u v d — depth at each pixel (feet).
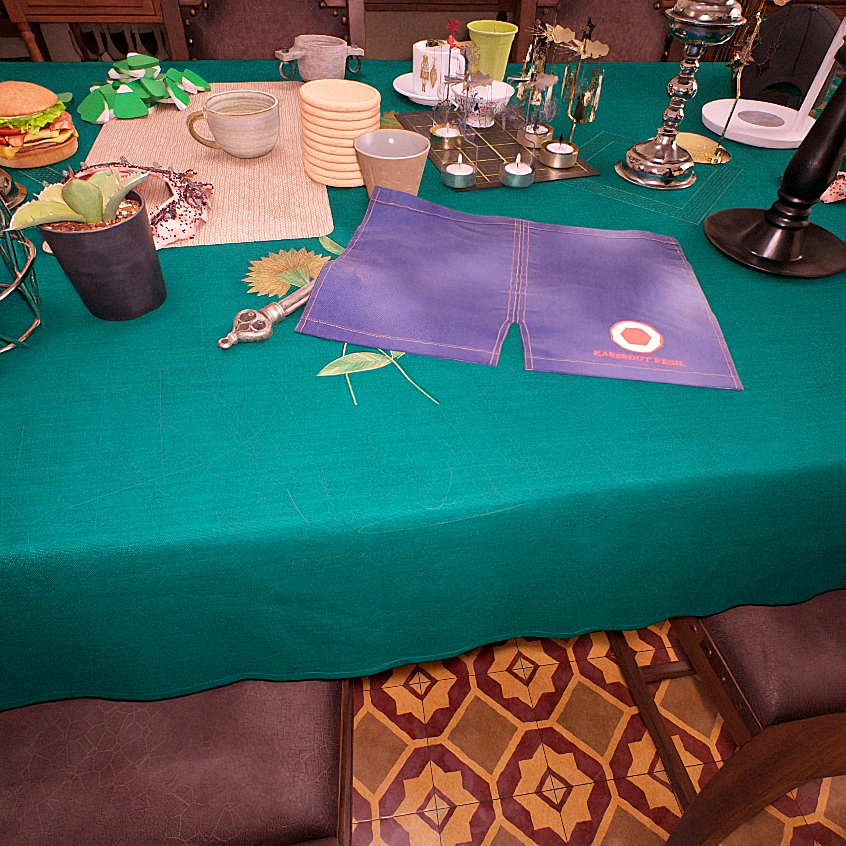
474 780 3.040
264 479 1.336
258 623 1.530
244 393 1.538
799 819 2.966
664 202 2.439
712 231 2.219
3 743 1.726
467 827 2.896
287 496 1.302
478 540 1.384
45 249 1.991
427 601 1.575
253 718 1.809
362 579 1.427
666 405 1.559
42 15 5.595
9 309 1.763
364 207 2.316
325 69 3.233
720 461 1.420
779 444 1.467
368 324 1.750
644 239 2.166
